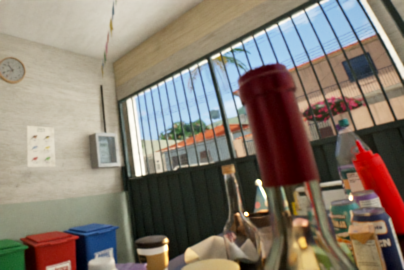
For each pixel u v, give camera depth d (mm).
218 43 2266
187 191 2199
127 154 2943
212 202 1999
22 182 2164
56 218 2251
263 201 949
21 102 2434
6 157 2146
